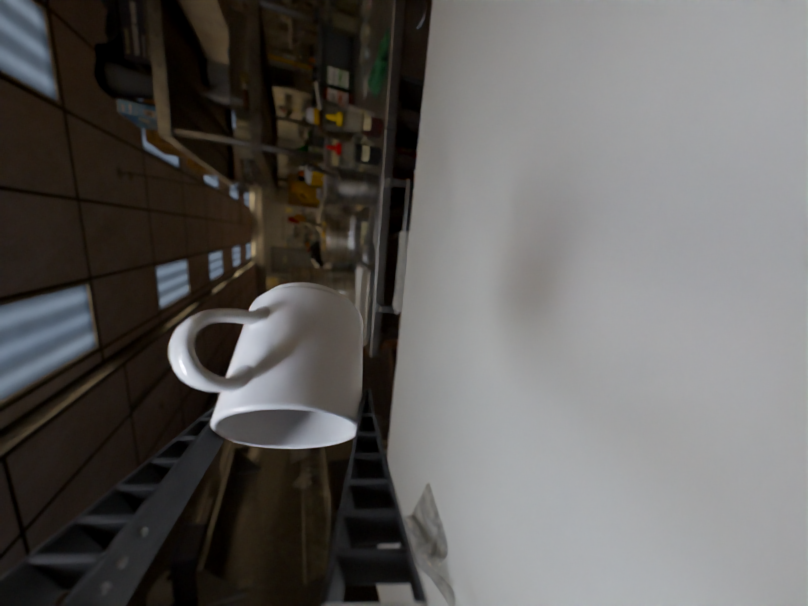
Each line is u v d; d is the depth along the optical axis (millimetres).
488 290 506
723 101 229
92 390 2239
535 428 406
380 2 1082
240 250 9111
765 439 208
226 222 7233
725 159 228
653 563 272
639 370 284
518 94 440
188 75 1872
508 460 457
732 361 224
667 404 262
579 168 345
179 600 2335
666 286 264
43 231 1974
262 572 2689
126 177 2942
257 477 3708
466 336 570
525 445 423
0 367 1701
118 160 2808
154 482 145
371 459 142
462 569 580
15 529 1626
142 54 1464
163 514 131
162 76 1476
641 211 283
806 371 191
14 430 1720
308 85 9062
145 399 3037
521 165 433
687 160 250
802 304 193
